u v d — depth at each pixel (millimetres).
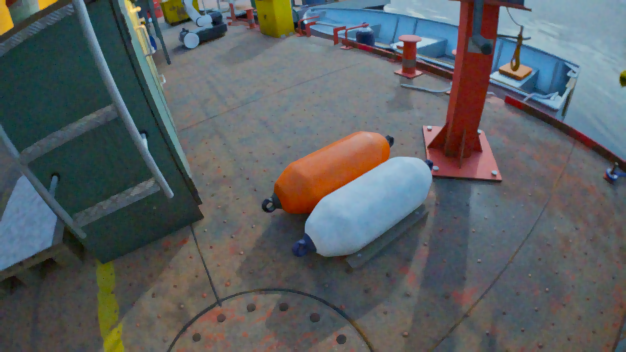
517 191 791
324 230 654
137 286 716
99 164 648
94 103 575
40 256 673
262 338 572
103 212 601
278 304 644
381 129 1219
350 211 660
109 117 501
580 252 523
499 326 471
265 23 3009
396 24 3898
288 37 2870
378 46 2515
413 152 1058
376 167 809
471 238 700
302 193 783
